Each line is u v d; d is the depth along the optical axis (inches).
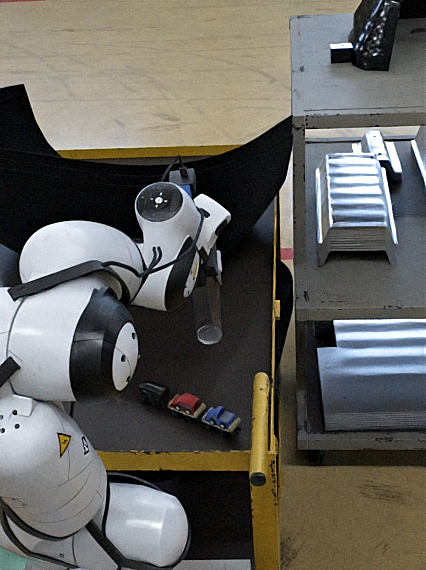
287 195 146.68
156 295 46.94
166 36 221.19
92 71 203.10
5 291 33.30
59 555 40.62
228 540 77.10
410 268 84.07
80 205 66.03
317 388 96.03
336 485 92.33
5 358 31.82
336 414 88.95
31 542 39.29
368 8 85.28
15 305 32.38
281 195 146.81
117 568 39.91
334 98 79.16
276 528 59.49
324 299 80.66
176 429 59.30
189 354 66.05
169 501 40.99
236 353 65.80
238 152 66.01
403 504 89.62
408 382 92.18
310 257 86.83
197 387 62.81
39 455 32.37
